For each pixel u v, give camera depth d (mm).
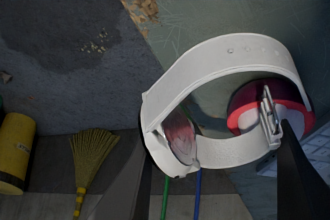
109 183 1880
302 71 215
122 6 1203
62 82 1682
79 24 1306
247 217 1496
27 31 1369
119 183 143
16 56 1530
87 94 1755
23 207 2019
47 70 1604
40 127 2182
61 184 2004
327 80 219
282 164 167
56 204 1937
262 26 186
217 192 1618
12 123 1988
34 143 2289
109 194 138
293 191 150
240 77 229
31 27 1345
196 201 1571
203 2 176
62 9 1242
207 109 269
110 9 1221
